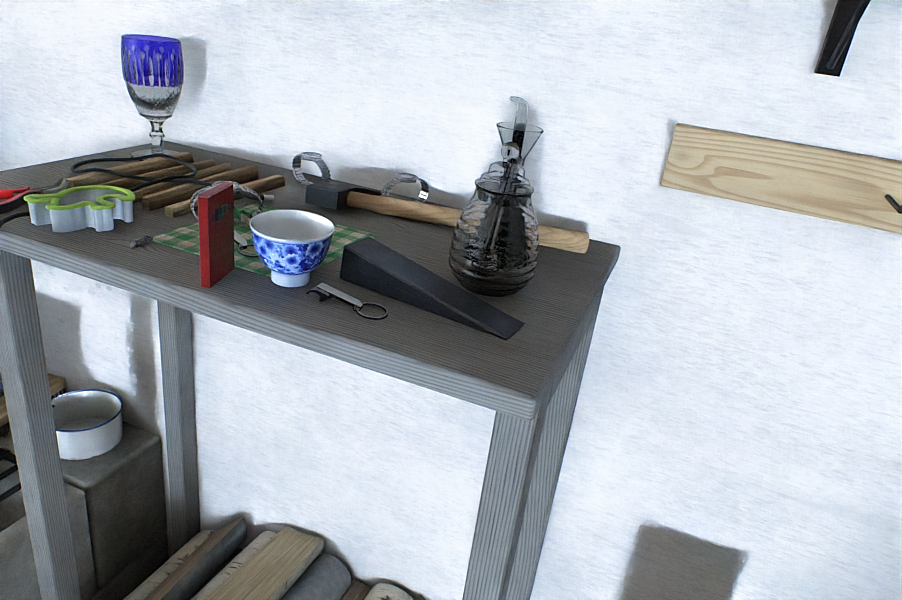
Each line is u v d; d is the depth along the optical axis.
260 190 0.963
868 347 0.864
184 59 1.115
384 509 1.296
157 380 1.423
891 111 0.768
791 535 0.993
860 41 0.757
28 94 1.280
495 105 0.941
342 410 1.250
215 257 0.658
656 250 0.925
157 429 1.480
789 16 0.774
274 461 1.369
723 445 0.985
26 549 1.200
